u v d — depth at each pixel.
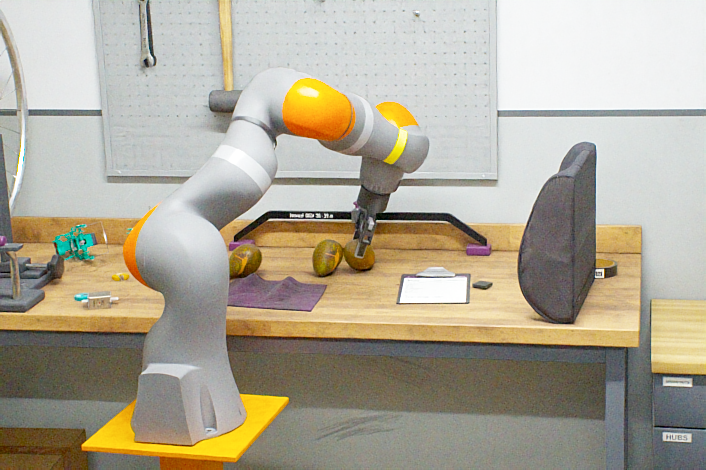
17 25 3.897
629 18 3.607
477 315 3.278
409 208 3.825
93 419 4.142
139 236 3.018
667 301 3.735
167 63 3.831
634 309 3.286
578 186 3.178
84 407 4.138
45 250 3.941
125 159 3.917
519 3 3.646
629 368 3.824
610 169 3.705
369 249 3.609
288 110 3.126
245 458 4.087
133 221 3.950
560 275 3.169
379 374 3.954
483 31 3.662
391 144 3.394
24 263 3.613
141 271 3.012
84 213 3.994
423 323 3.236
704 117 3.633
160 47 3.824
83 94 3.911
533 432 3.915
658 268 3.745
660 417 3.356
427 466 3.994
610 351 3.204
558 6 3.630
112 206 3.974
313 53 3.754
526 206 3.767
